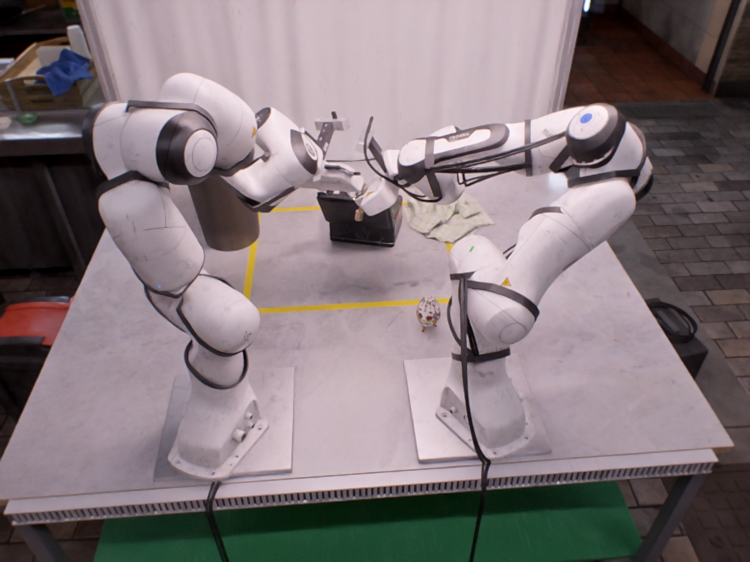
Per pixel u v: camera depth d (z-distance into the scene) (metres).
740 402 2.373
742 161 3.818
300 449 1.303
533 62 2.084
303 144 1.252
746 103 4.471
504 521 1.766
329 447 1.306
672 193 3.544
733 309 2.782
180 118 0.874
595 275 1.737
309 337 1.560
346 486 1.237
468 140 1.256
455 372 1.281
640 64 5.080
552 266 1.082
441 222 1.933
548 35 2.041
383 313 1.626
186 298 1.085
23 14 5.545
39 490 1.236
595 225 1.051
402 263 1.790
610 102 4.510
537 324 1.587
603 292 1.680
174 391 1.411
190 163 0.875
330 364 1.488
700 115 4.324
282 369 1.459
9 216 2.723
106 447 1.313
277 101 2.108
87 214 2.739
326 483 1.243
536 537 1.728
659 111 4.382
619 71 4.968
